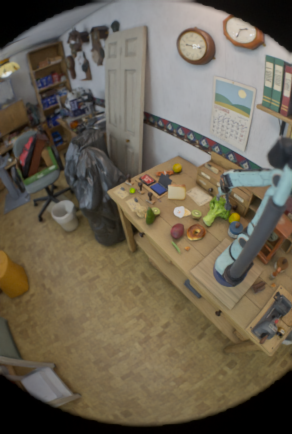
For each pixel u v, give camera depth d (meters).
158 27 0.848
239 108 0.859
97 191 1.457
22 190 1.898
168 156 1.690
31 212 2.359
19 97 2.461
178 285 1.412
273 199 0.371
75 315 1.461
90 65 1.838
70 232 2.083
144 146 1.932
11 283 1.432
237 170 0.569
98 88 2.020
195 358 1.141
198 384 0.970
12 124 2.484
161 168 1.454
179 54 0.874
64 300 1.558
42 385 0.797
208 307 1.261
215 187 1.162
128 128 1.639
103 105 2.166
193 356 1.156
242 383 0.882
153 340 1.290
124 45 1.139
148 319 1.418
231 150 1.089
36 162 1.918
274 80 0.473
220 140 1.120
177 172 1.381
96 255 1.868
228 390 0.869
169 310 1.455
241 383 0.885
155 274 1.690
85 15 1.140
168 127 1.470
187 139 1.372
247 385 0.853
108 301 1.547
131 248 1.791
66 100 2.277
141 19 0.872
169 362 1.146
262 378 0.855
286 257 0.862
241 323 0.689
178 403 0.865
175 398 0.904
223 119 0.997
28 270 1.777
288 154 0.289
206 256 0.948
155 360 1.169
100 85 1.941
